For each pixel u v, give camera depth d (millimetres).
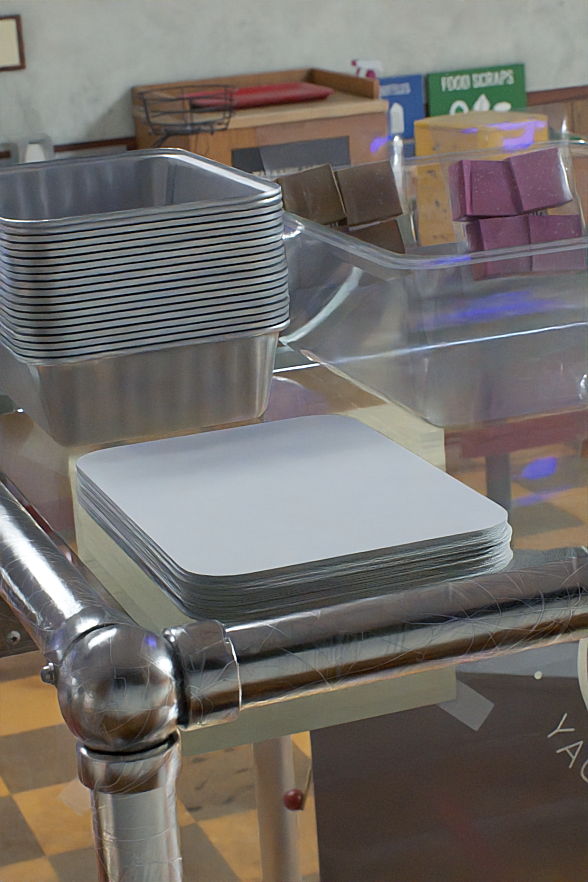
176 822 773
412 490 923
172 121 5916
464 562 865
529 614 798
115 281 1064
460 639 789
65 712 751
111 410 1093
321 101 6057
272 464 977
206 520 901
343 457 980
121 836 762
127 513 918
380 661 780
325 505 911
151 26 6267
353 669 776
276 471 965
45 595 827
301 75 6449
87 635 759
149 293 1070
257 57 6407
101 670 741
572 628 807
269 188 1118
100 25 6211
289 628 772
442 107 6639
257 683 763
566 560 819
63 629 784
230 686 756
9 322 1081
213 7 6320
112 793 753
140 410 1100
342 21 6476
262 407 1127
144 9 6247
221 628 764
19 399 1162
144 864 765
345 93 6211
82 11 6182
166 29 6285
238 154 5871
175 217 1066
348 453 986
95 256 1056
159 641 756
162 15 6270
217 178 1184
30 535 894
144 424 1104
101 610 789
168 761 757
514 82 6707
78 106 6247
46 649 805
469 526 870
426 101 6640
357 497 919
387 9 6519
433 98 6621
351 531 874
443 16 6591
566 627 806
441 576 864
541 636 803
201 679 752
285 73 6429
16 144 6050
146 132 6205
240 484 949
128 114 6307
